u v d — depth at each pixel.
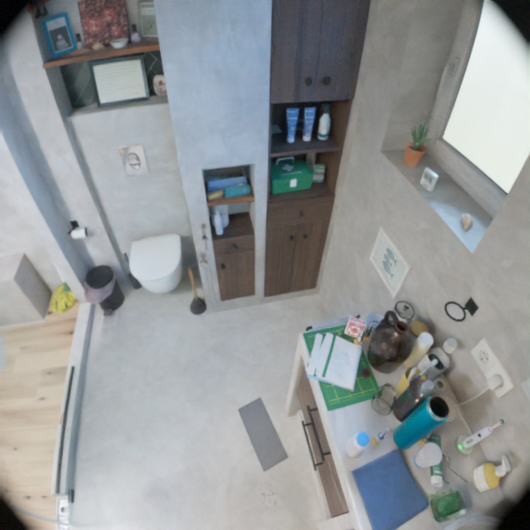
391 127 1.261
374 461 0.895
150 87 1.741
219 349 2.114
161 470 1.605
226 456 1.668
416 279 1.209
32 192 1.604
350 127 1.505
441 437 0.950
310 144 1.617
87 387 1.903
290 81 1.283
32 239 2.004
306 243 2.006
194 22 1.056
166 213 2.218
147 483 1.556
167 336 2.176
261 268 2.086
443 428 0.969
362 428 0.980
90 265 2.291
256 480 1.588
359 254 1.675
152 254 2.086
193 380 1.964
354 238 1.708
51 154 1.657
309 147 1.593
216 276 2.039
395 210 1.288
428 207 1.079
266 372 2.008
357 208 1.625
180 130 1.331
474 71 0.992
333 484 1.082
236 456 1.669
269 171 1.596
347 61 1.268
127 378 1.958
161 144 1.862
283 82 1.280
